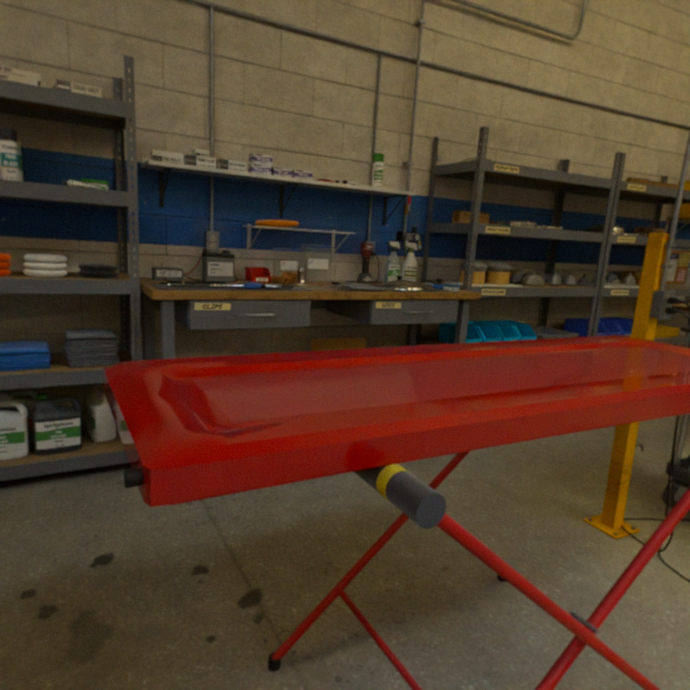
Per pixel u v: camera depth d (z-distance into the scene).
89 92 2.254
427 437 0.844
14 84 2.078
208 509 2.290
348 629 1.645
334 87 3.118
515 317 4.197
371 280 3.305
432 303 2.991
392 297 2.844
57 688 1.394
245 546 2.038
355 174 3.291
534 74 3.803
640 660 1.610
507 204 3.926
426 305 2.974
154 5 2.610
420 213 3.577
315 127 3.110
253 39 2.854
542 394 1.045
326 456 0.759
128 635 1.575
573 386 1.171
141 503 2.310
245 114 2.908
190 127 2.789
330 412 0.896
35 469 2.377
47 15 2.425
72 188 2.231
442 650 1.587
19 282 2.208
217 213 2.939
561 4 3.792
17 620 1.616
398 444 0.818
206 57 2.762
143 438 0.731
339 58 3.099
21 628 1.586
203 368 1.089
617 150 4.364
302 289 2.641
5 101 2.375
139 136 2.685
